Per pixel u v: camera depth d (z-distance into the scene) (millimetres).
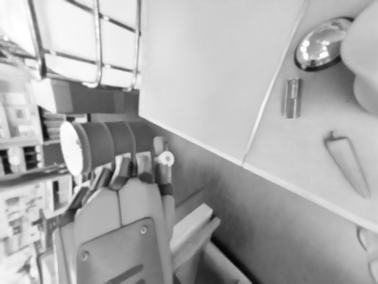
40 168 3584
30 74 956
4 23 1198
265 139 450
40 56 807
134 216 87
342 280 1210
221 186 1689
